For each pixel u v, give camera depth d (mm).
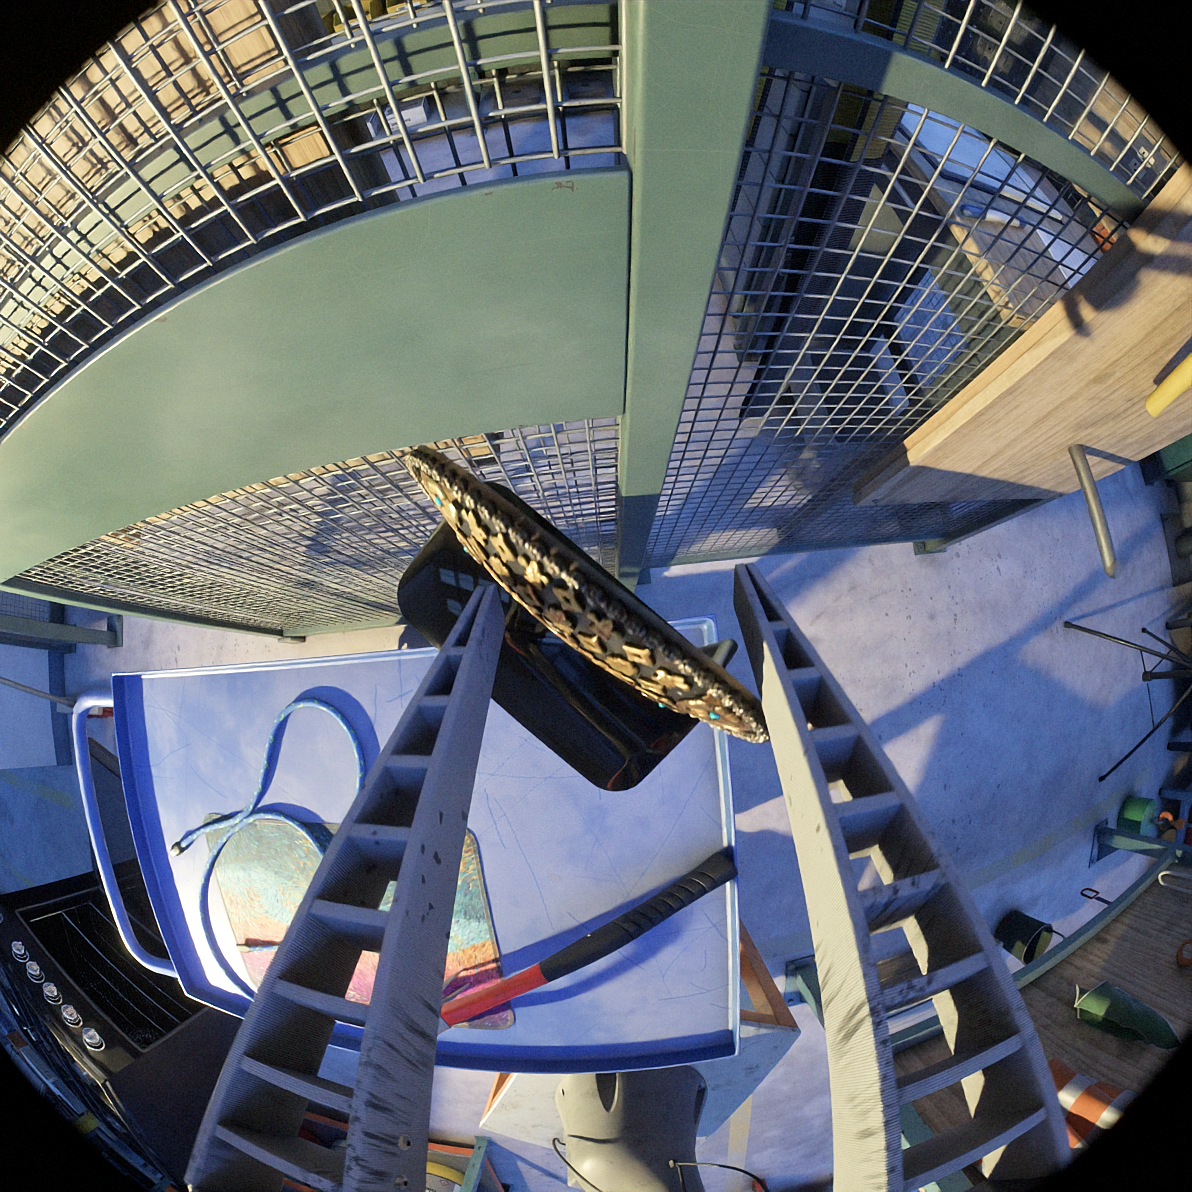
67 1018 322
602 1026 394
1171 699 1119
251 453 294
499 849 425
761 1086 1049
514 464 438
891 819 55
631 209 159
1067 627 1189
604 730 157
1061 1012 464
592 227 166
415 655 450
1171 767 1072
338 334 204
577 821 426
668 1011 394
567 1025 395
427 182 1532
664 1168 335
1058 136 81
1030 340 270
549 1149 1027
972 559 1251
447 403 290
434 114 1479
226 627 989
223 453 283
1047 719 1170
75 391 156
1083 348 228
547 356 256
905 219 474
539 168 1513
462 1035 395
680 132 117
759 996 677
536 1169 1004
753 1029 554
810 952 1124
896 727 1202
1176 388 165
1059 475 536
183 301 143
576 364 267
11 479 188
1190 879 471
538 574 87
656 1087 489
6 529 246
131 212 111
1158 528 1222
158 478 285
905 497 643
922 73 90
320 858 426
